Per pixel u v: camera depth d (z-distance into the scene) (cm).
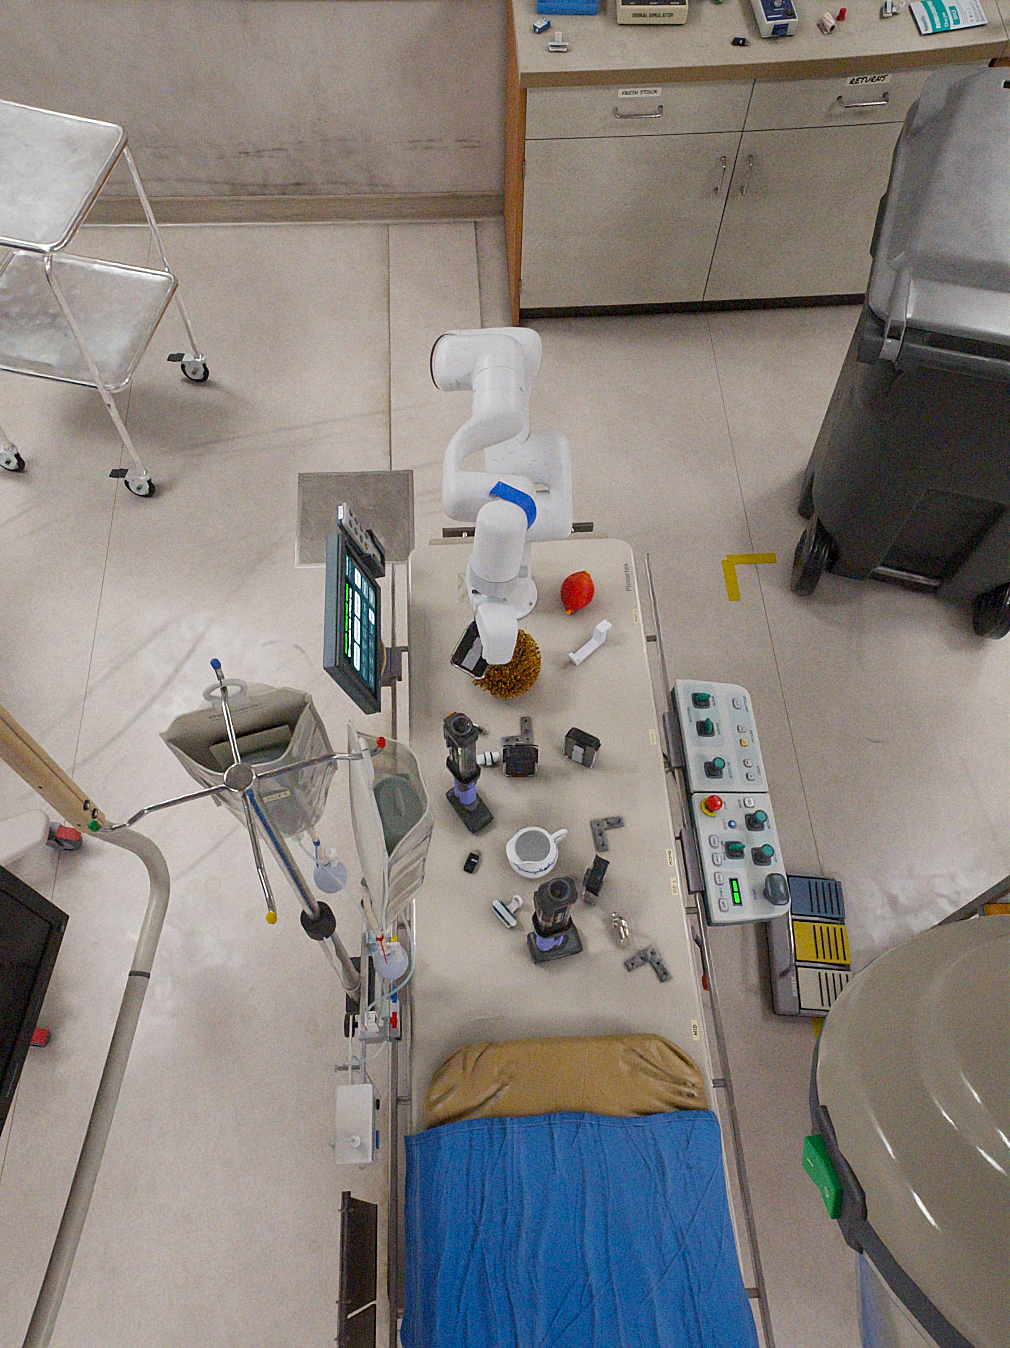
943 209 223.8
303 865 269.5
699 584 312.6
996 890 235.0
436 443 338.4
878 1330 45.7
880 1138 40.6
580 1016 174.8
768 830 191.3
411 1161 163.8
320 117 353.4
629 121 297.9
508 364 160.4
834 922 260.6
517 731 200.0
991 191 224.9
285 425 341.2
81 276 307.9
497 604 156.0
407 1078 191.8
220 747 97.9
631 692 204.4
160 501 325.7
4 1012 142.5
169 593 309.5
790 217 329.0
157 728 288.1
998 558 273.5
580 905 183.7
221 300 368.0
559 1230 152.8
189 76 340.4
